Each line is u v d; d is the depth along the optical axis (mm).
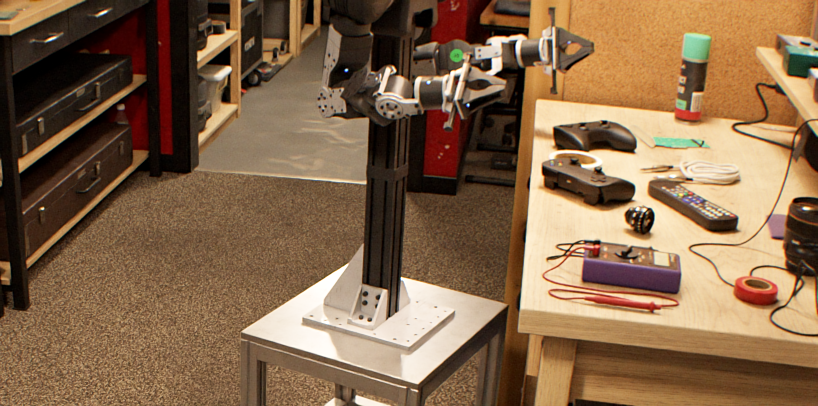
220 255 4043
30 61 3433
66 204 4013
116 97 4329
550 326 1567
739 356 1514
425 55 2313
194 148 4860
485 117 5265
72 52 4731
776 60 2134
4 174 3443
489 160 5036
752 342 1500
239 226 4294
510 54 2277
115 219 4370
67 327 3541
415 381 2212
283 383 3218
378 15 2013
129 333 3500
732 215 1843
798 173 2142
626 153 2218
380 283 2402
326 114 2144
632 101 2566
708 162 2137
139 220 4357
